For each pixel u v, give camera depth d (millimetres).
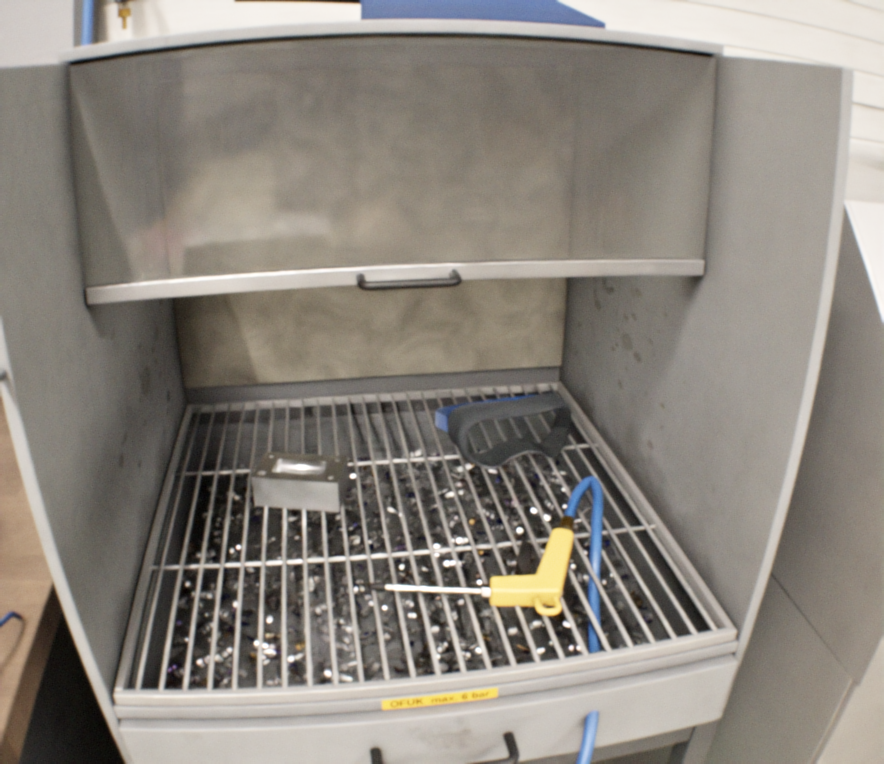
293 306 1071
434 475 1136
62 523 521
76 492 563
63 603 520
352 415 1143
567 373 1158
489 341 1143
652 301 833
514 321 1137
